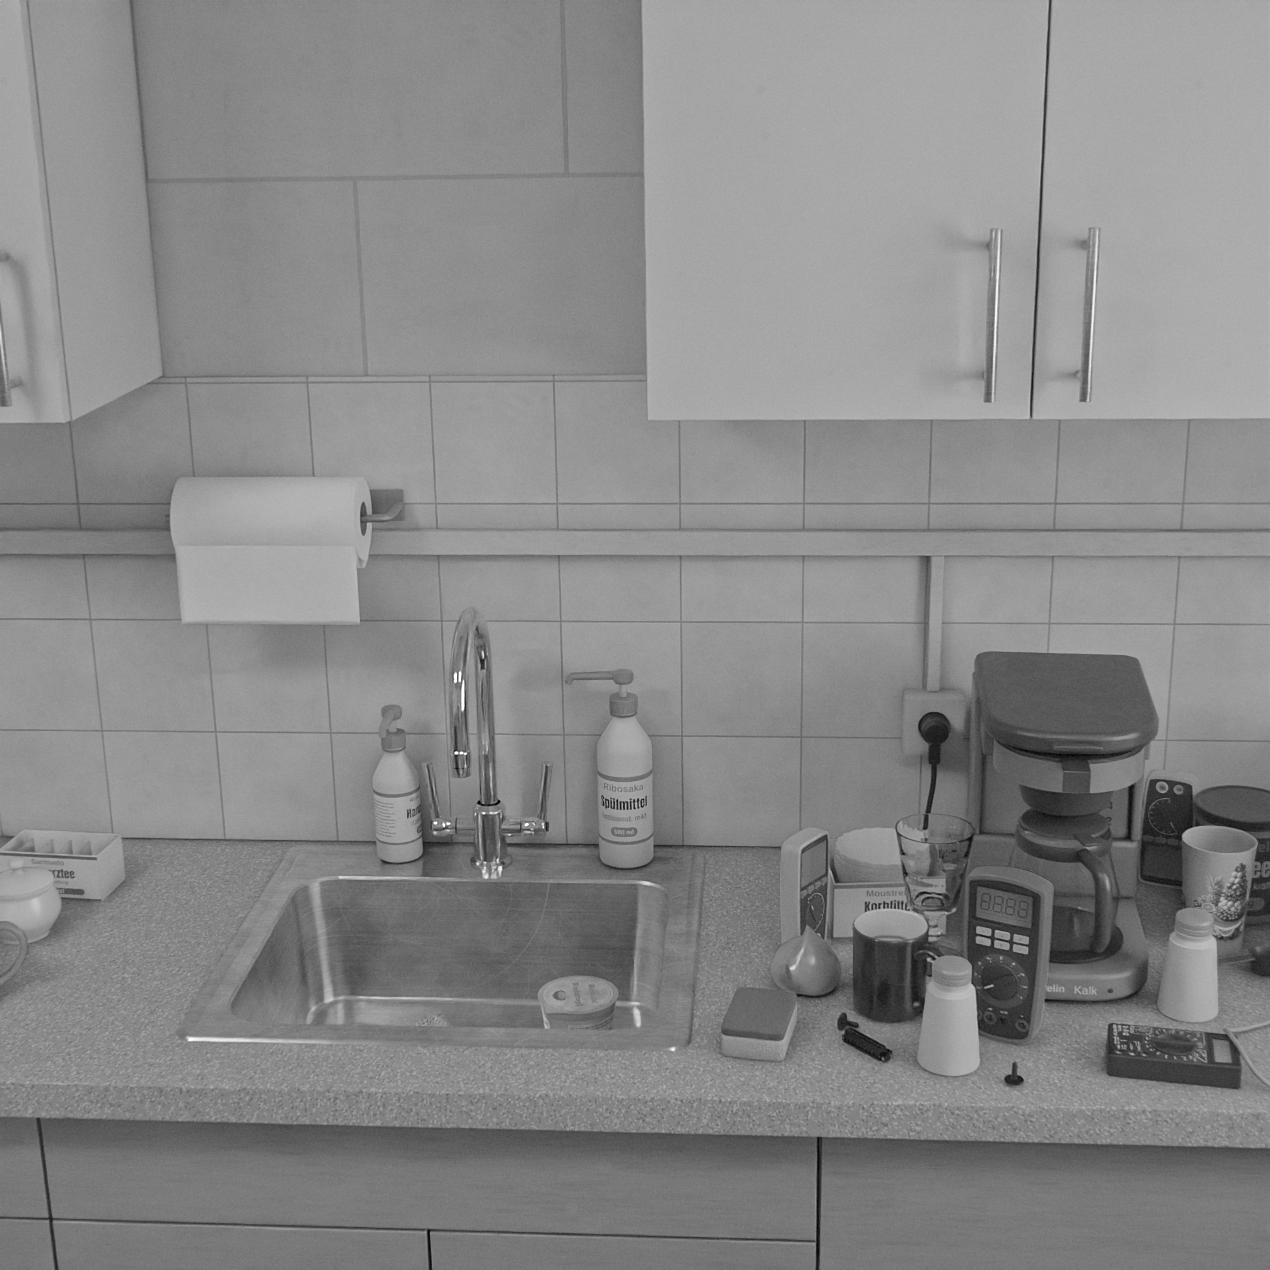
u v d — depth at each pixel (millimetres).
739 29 1802
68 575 2359
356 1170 1915
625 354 2234
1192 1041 1856
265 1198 1933
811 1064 1874
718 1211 1898
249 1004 2085
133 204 2170
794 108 1819
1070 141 1809
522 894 2315
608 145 2164
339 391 2265
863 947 1939
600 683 2350
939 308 1865
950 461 2236
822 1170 1875
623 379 2235
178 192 2216
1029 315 1860
